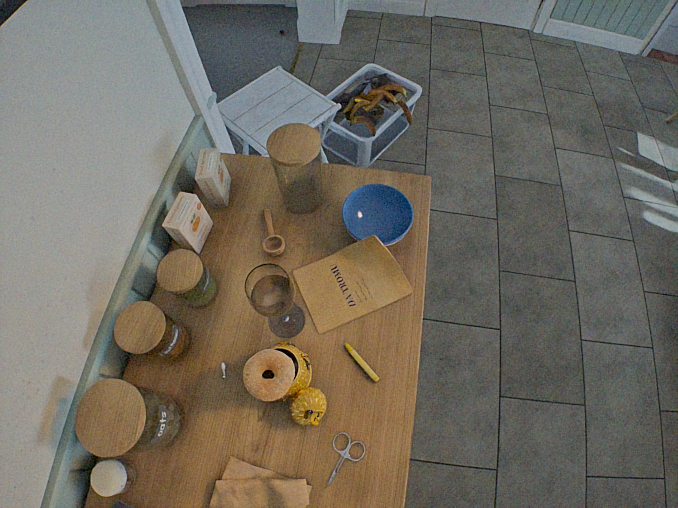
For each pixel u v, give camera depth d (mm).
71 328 546
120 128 599
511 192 1933
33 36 387
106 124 562
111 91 557
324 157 1685
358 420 627
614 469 1305
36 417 476
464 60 2458
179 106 774
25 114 405
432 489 1320
